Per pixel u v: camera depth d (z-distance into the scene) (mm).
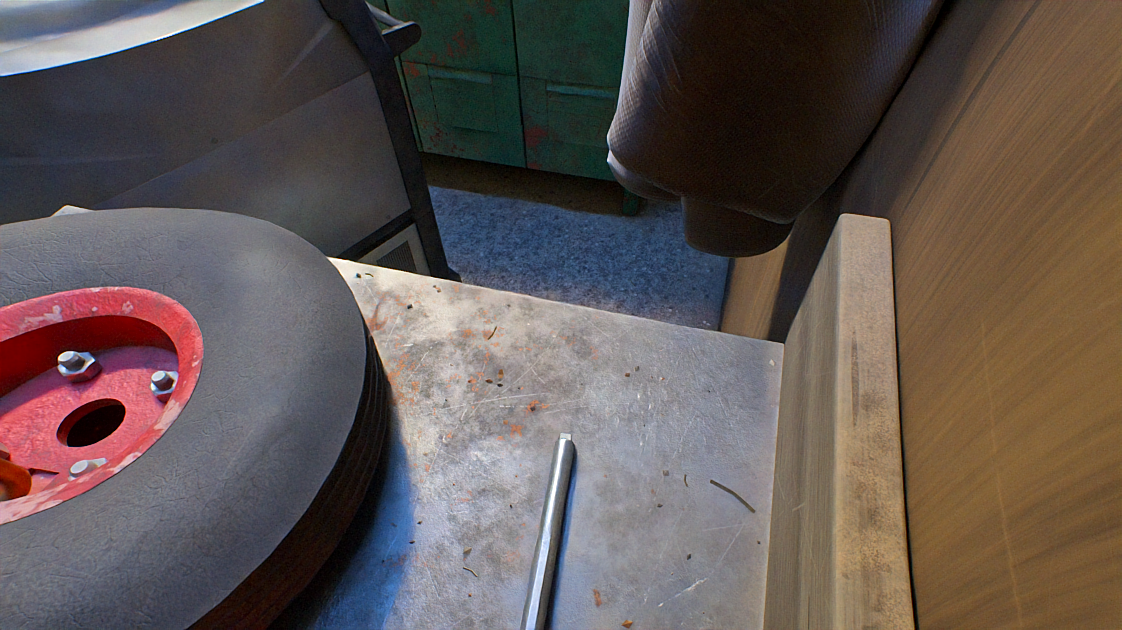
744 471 320
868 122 351
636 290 1592
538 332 379
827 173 396
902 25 310
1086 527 132
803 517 241
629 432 336
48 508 249
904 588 189
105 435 347
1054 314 153
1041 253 164
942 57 276
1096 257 146
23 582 227
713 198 436
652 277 1616
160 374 303
